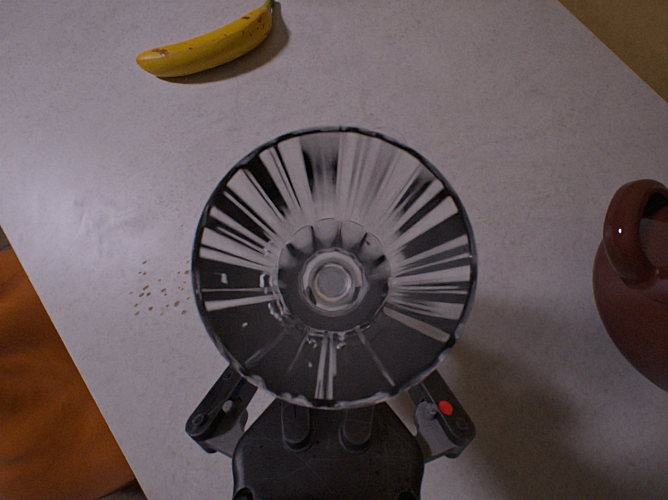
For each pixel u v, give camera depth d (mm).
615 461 217
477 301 239
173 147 260
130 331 227
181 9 291
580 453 218
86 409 650
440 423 112
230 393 121
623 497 213
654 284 184
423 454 104
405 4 300
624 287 204
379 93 278
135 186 251
